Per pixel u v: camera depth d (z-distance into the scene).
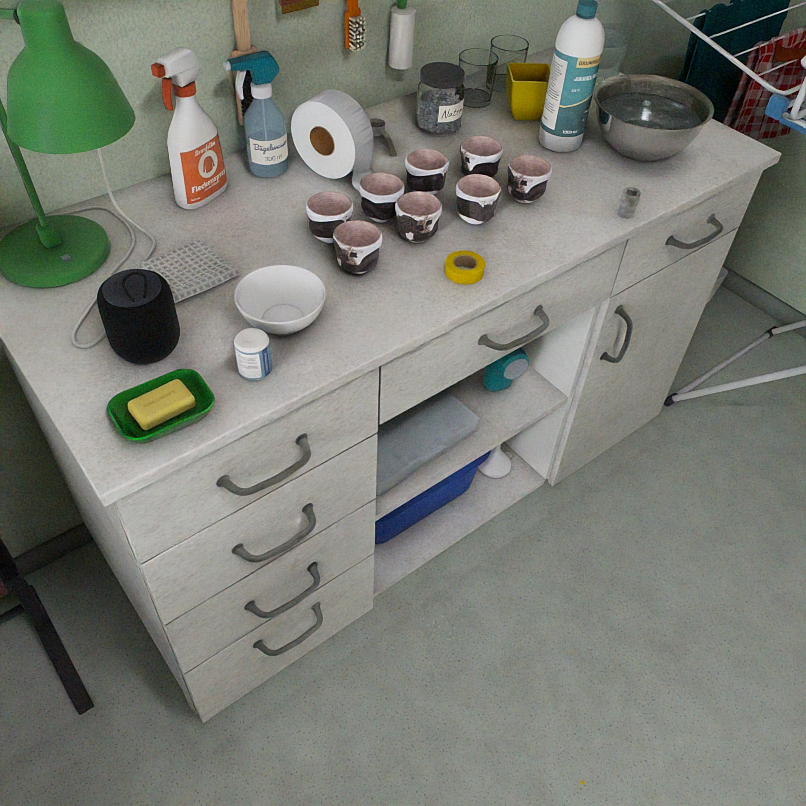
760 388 2.301
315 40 1.426
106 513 1.143
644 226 1.359
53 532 1.782
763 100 1.855
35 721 1.576
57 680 1.634
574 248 1.292
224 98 1.383
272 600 1.377
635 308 1.584
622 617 1.782
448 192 1.392
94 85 0.810
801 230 2.328
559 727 1.608
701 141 1.551
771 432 2.185
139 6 1.198
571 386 1.678
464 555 1.877
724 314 2.525
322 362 1.088
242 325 1.133
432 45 1.604
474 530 1.927
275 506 1.198
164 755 1.542
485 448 1.594
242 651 1.425
